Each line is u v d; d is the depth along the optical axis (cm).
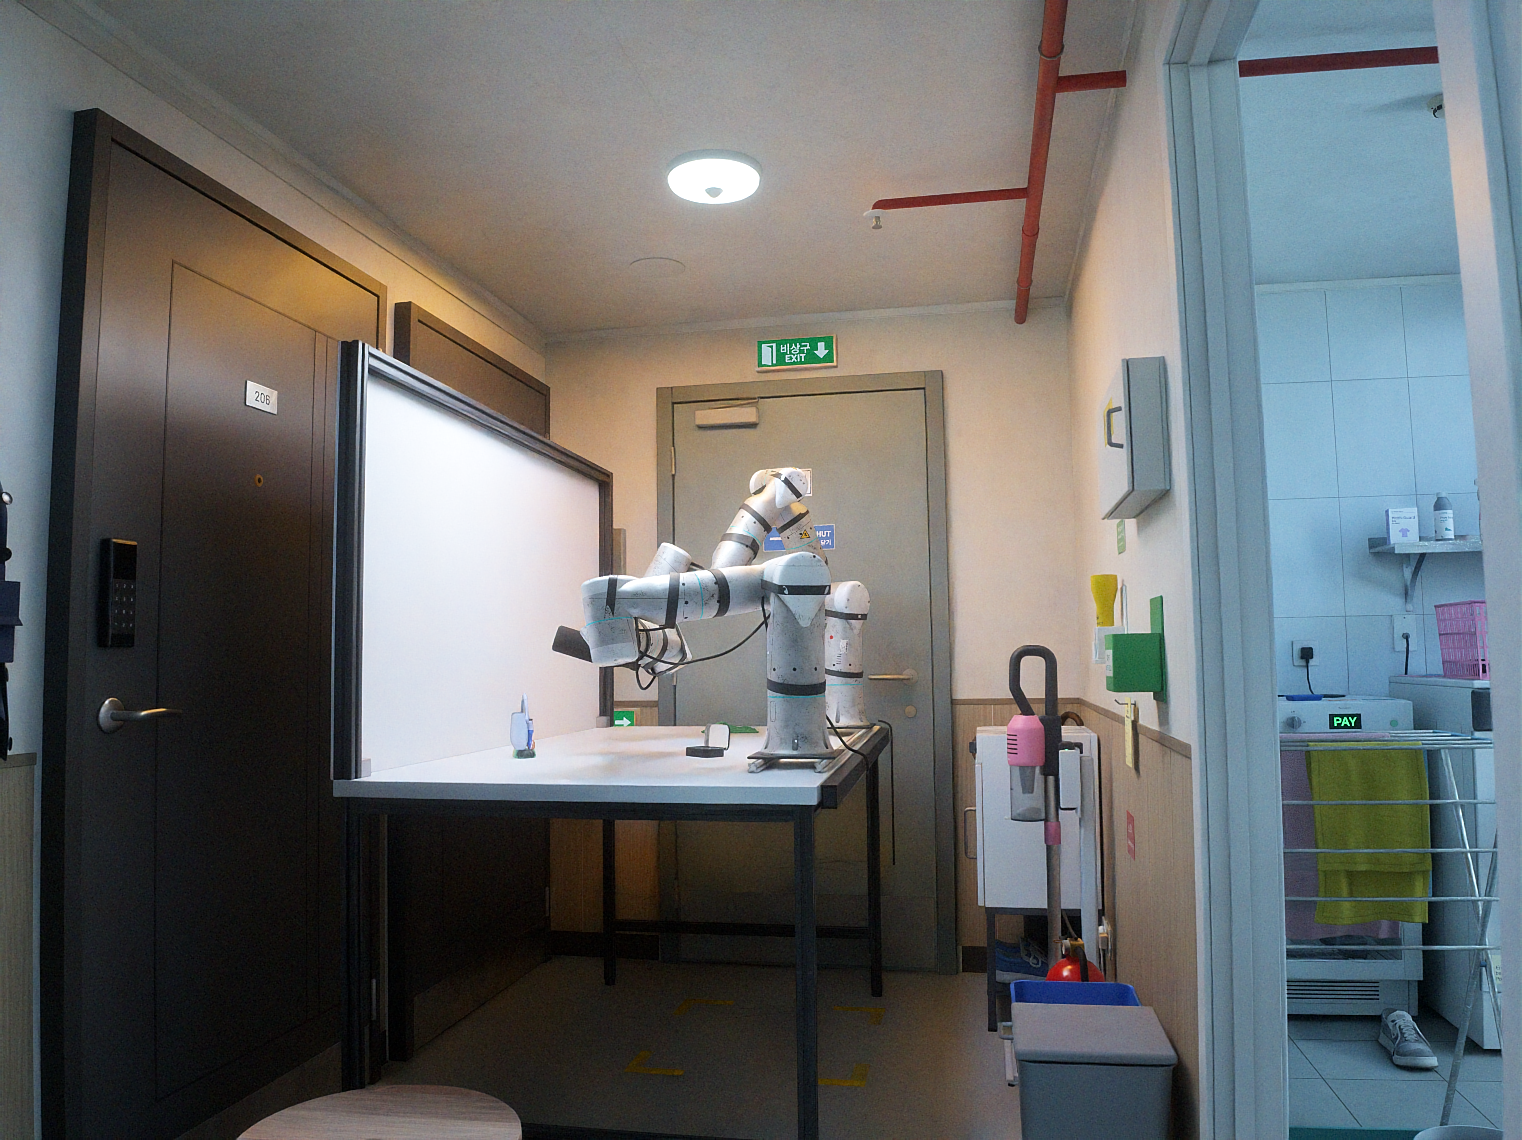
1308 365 366.3
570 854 404.6
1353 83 235.8
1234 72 173.1
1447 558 353.0
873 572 387.5
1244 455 168.1
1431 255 341.4
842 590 320.7
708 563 399.6
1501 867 67.4
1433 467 355.9
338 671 212.9
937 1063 289.0
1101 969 308.2
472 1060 294.4
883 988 356.9
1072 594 376.3
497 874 355.2
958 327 391.0
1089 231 301.0
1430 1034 295.6
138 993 199.3
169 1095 205.3
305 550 257.7
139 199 205.6
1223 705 166.0
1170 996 200.0
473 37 216.9
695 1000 346.9
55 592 187.8
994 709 378.4
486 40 218.2
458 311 350.3
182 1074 209.4
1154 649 202.3
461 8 206.7
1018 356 386.0
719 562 303.8
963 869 376.4
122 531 200.3
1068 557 377.5
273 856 241.5
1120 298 245.2
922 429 387.8
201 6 202.1
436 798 207.3
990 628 380.9
